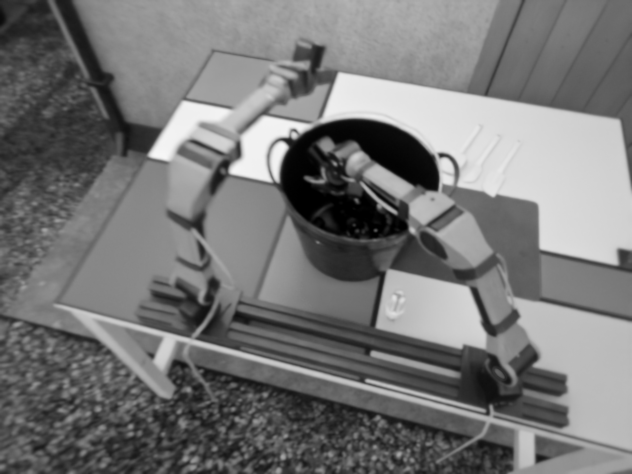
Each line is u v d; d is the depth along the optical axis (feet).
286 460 5.695
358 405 6.064
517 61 5.290
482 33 5.172
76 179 8.155
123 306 3.615
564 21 4.807
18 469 5.622
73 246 7.403
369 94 5.022
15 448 5.734
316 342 3.461
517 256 3.880
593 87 5.319
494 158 4.510
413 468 5.641
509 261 3.853
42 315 6.741
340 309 3.612
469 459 5.704
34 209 7.782
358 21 5.421
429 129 4.728
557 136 4.683
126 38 6.485
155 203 4.179
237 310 3.461
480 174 4.394
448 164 4.404
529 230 4.028
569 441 3.265
